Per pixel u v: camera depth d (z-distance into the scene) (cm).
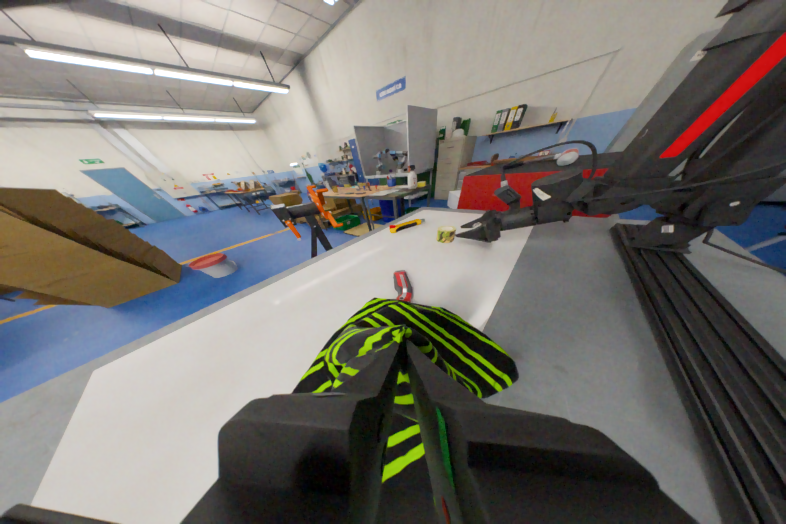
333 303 30.8
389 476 12.1
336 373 19.0
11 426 19.6
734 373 14.4
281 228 320.2
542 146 255.9
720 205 22.4
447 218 63.2
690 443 12.8
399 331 9.9
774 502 9.3
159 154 533.2
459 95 271.0
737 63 15.5
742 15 15.2
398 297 27.7
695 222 25.1
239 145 652.9
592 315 22.7
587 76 196.2
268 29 295.6
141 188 537.3
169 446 16.2
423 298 29.1
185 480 14.2
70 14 229.0
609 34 173.5
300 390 18.7
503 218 34.8
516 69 221.8
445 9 222.1
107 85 380.3
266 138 700.8
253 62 372.2
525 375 17.7
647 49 168.0
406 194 145.0
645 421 14.0
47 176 429.3
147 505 13.3
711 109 17.7
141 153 505.8
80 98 412.2
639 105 188.2
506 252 38.3
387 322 22.3
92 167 465.7
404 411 10.2
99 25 248.6
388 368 6.6
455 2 214.0
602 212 26.9
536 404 15.7
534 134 252.3
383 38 277.5
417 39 255.7
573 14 177.2
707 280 22.9
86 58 233.0
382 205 249.2
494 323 23.4
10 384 97.8
